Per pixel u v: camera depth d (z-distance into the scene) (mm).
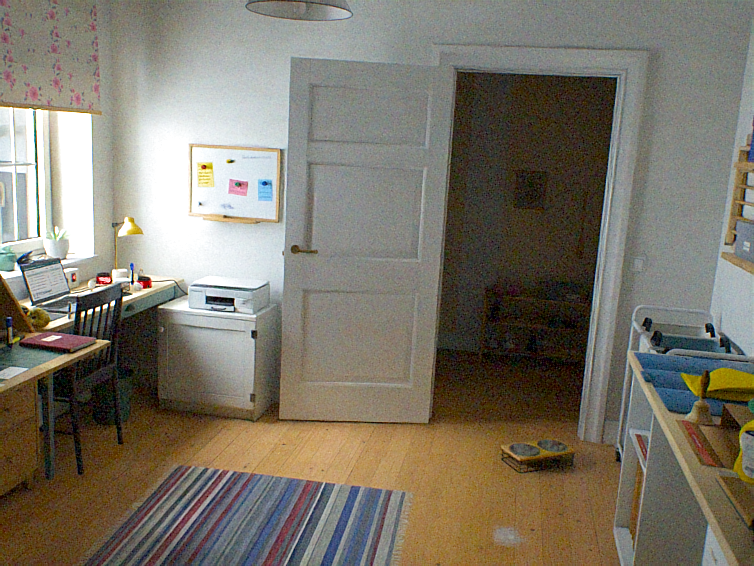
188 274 4576
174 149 4447
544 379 5363
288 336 4210
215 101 4343
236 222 4372
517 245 5771
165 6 4300
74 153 4329
